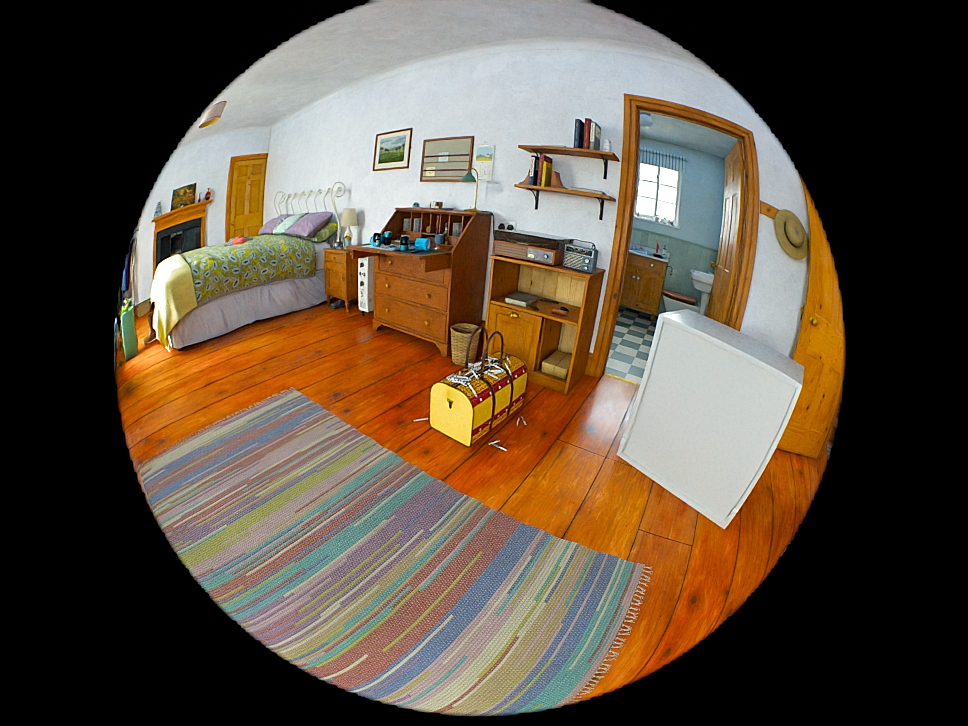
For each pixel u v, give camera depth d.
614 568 1.028
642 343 3.251
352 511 1.210
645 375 1.483
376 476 1.416
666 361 1.396
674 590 0.879
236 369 2.079
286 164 3.934
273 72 1.773
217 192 3.693
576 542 1.165
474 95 2.273
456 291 2.464
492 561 1.073
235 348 2.376
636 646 0.672
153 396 1.525
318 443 1.551
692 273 2.774
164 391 1.623
